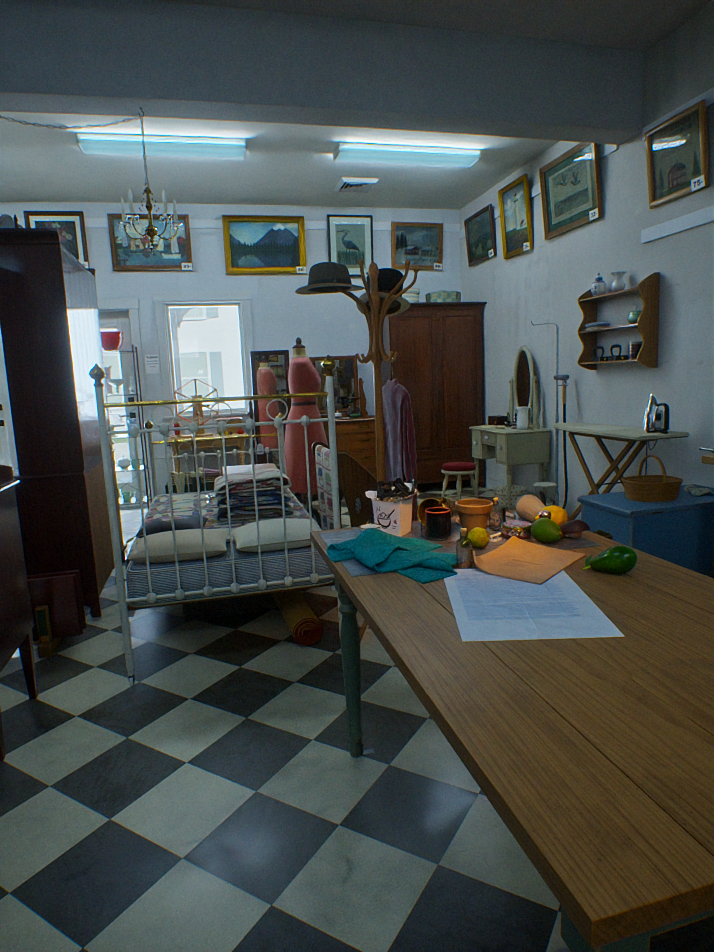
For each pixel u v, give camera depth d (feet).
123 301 19.654
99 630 10.275
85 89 10.115
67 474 10.377
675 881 1.825
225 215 19.842
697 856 1.915
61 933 4.457
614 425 13.987
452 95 11.674
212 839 5.387
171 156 15.625
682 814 2.105
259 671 8.573
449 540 5.812
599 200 14.252
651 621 3.750
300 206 20.681
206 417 20.855
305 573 8.780
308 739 6.876
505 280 19.223
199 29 10.414
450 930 4.372
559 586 4.444
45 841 5.417
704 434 11.927
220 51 10.549
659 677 3.065
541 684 3.061
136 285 19.752
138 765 6.510
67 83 10.035
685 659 3.238
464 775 6.122
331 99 11.131
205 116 11.214
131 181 17.352
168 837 5.429
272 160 16.295
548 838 2.034
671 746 2.496
